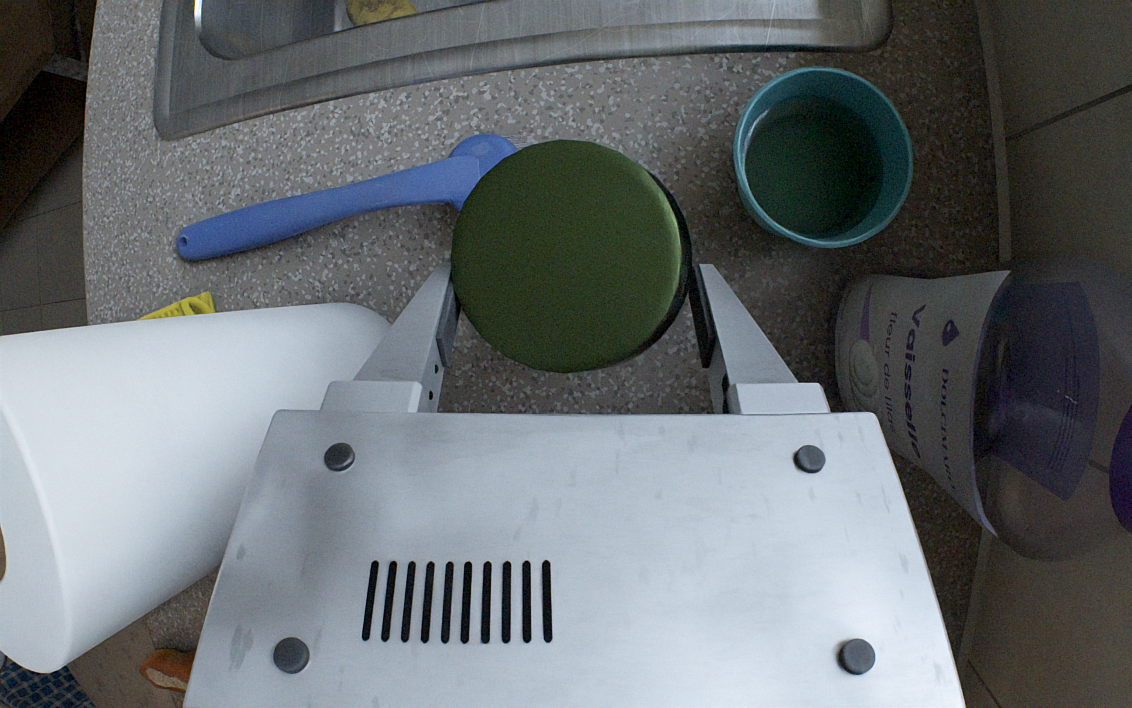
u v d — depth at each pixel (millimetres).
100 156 346
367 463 110
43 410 113
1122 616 164
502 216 165
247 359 198
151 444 142
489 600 93
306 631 87
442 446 114
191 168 333
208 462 162
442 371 165
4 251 1502
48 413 114
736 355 150
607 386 309
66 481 112
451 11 292
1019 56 226
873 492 107
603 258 162
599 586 95
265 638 86
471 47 293
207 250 322
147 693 570
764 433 117
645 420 119
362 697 81
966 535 288
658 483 109
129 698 581
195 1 316
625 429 117
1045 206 226
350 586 93
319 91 308
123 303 356
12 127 1245
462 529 102
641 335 162
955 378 142
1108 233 181
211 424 167
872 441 115
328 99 311
